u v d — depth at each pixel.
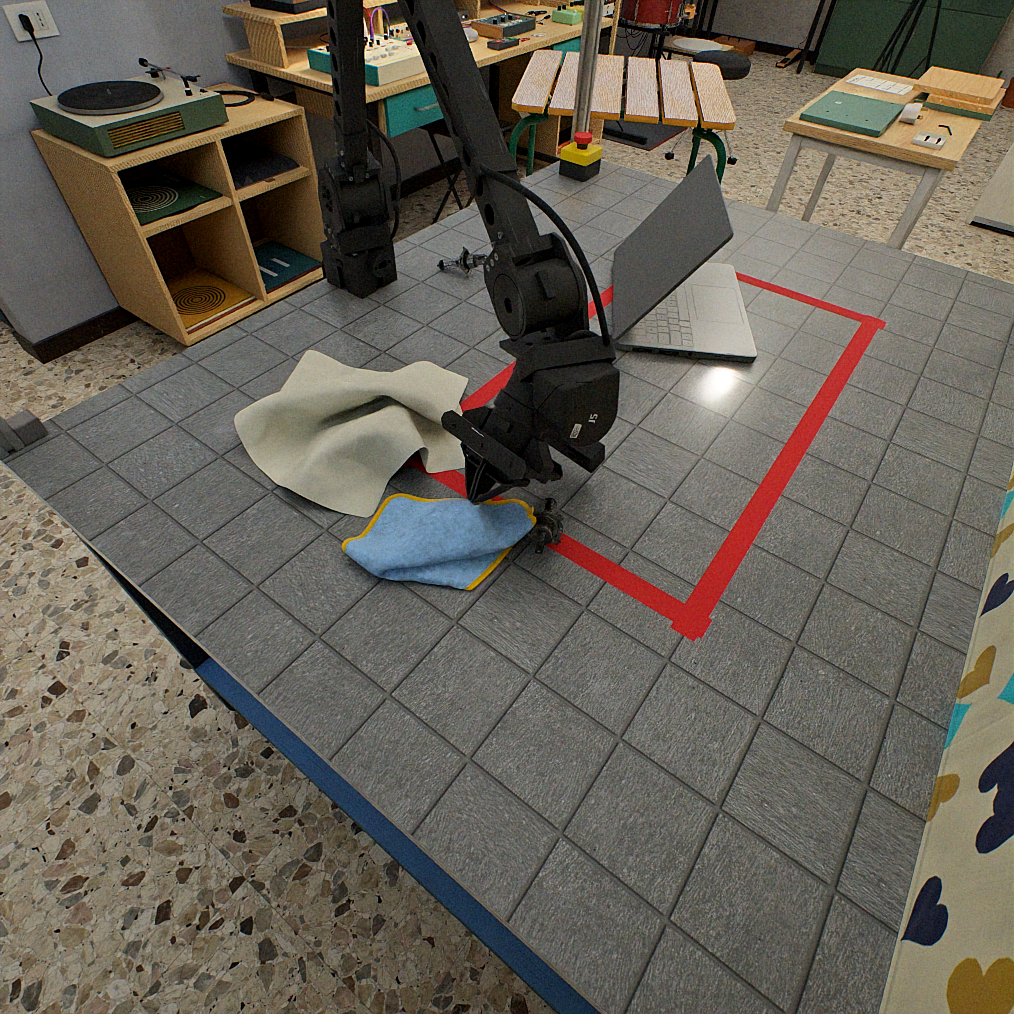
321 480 0.659
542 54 2.207
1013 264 2.856
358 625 0.574
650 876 0.446
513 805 0.474
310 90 2.074
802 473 0.733
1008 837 0.375
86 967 1.014
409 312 0.937
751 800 0.483
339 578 0.608
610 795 0.482
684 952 0.416
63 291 2.036
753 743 0.514
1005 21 4.192
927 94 2.002
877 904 0.439
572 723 0.519
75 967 1.013
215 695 1.283
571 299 0.518
